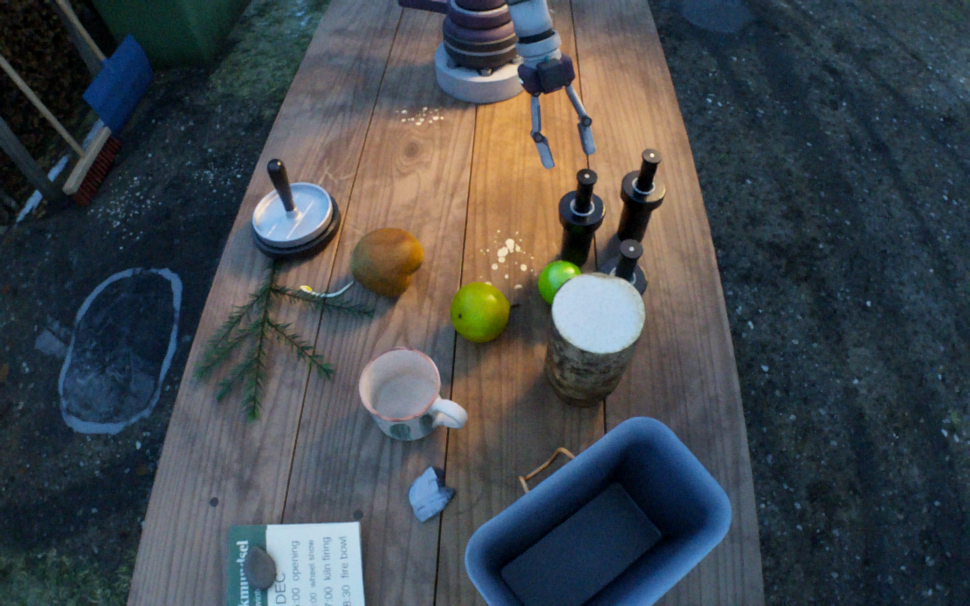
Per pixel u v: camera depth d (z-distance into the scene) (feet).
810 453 4.377
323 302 2.319
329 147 2.866
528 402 2.105
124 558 4.047
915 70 7.350
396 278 2.223
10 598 3.788
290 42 7.770
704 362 2.163
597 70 3.152
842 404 4.589
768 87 6.945
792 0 8.315
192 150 6.594
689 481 1.520
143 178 6.387
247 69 7.465
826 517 4.080
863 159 6.223
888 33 7.912
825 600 3.733
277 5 8.444
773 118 6.598
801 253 5.473
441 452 2.014
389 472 1.978
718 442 1.990
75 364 5.030
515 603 1.469
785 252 5.483
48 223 6.097
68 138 5.854
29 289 5.560
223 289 2.417
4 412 4.745
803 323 5.040
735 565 1.752
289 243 2.390
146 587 1.744
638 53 3.248
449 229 2.545
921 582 3.703
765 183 5.995
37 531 4.127
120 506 4.284
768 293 5.229
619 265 1.903
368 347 2.245
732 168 6.120
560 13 3.505
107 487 4.371
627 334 1.634
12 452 4.521
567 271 2.160
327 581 1.745
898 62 7.441
